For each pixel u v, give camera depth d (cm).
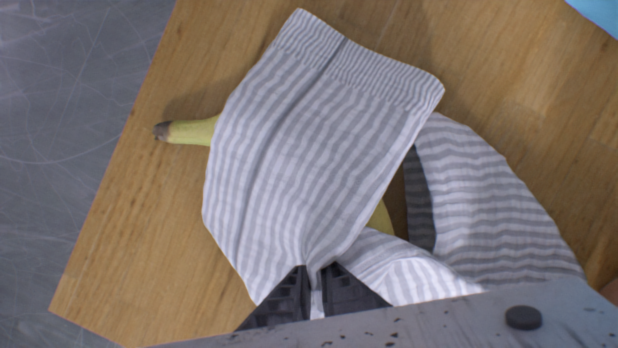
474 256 19.3
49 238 22.3
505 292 9.2
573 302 8.5
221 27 20.7
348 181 16.8
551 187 20.6
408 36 20.3
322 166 17.3
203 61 20.9
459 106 20.5
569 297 8.6
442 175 18.6
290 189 17.5
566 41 19.9
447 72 20.4
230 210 18.9
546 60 20.1
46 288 22.5
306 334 9.0
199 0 20.6
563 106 20.2
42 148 21.8
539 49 20.0
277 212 17.8
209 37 20.8
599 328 7.6
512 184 20.2
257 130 18.1
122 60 21.2
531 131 20.4
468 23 20.1
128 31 21.0
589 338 7.4
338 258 17.2
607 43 19.9
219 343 9.3
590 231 20.7
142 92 21.2
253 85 18.9
